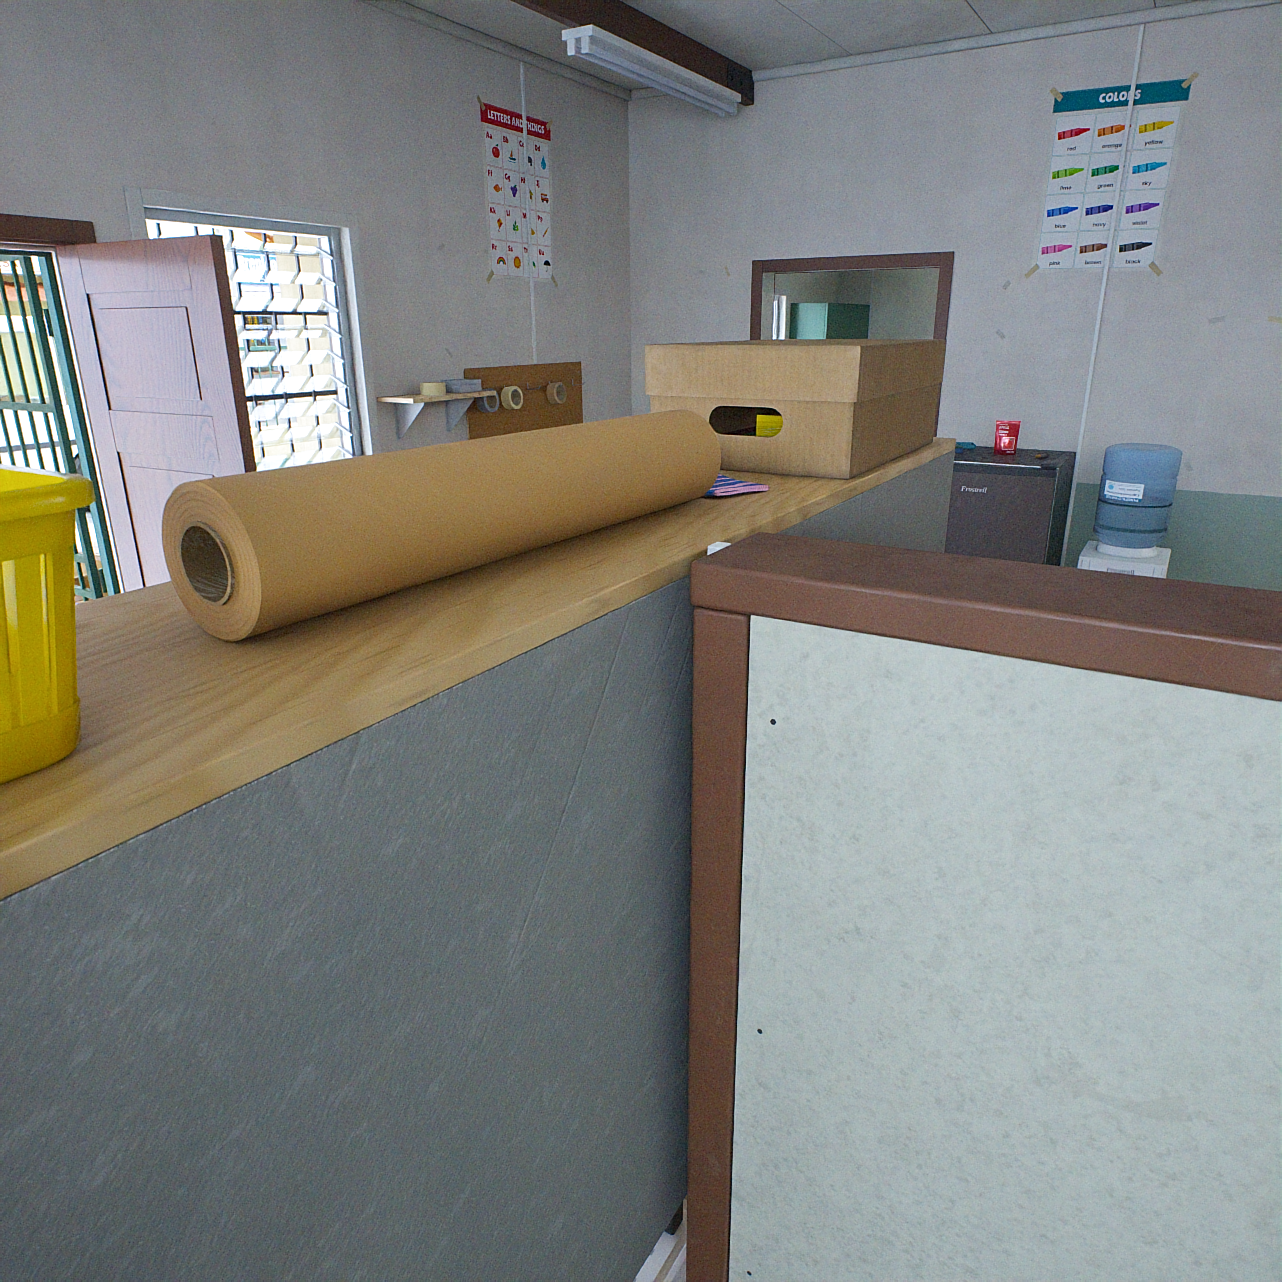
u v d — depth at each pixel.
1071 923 0.523
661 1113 0.742
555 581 0.558
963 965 0.567
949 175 4.083
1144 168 3.710
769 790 0.605
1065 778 0.501
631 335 5.137
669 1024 0.726
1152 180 3.707
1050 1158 0.574
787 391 0.914
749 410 1.226
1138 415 3.969
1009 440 3.927
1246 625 0.452
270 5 2.993
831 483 0.895
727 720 0.604
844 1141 0.658
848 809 0.578
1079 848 0.508
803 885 0.613
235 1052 0.359
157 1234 0.342
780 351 0.906
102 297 2.535
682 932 0.718
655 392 0.988
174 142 2.800
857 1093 0.640
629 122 4.786
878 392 0.937
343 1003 0.406
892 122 4.141
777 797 0.603
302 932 0.379
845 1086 0.643
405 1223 0.472
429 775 0.431
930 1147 0.620
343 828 0.389
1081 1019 0.537
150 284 2.414
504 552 0.582
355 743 0.387
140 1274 0.338
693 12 3.546
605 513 0.657
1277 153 3.485
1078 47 3.709
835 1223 0.686
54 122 2.513
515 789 0.492
